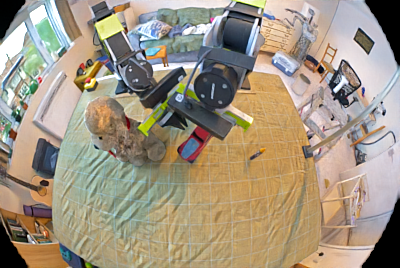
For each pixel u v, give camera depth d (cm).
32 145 69.1
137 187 40.7
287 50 226.3
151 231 33.8
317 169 111.4
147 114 54.5
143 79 24.1
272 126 51.3
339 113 59.3
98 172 42.4
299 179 40.0
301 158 44.0
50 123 94.0
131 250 29.5
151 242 31.8
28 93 58.4
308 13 104.4
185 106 21.8
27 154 59.0
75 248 24.2
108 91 62.9
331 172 106.6
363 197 40.5
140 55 26.5
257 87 62.1
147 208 37.5
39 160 67.1
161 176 42.7
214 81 16.1
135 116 54.2
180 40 154.8
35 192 48.3
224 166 44.1
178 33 154.5
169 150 47.1
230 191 40.1
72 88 130.1
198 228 34.7
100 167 43.4
